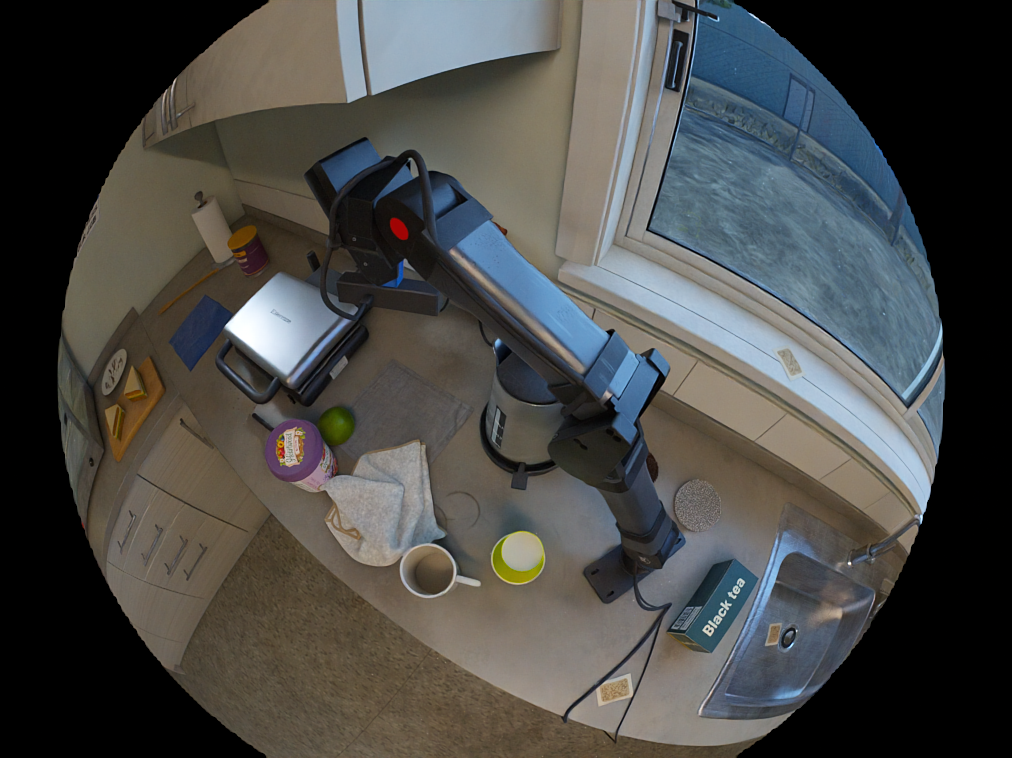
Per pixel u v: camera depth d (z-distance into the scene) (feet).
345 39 0.467
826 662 1.391
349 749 2.809
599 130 1.278
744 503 2.038
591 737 3.124
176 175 2.607
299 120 2.129
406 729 3.183
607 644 1.638
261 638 3.664
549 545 1.957
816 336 1.585
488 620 1.729
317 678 3.473
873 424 1.385
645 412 2.403
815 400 1.477
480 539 1.974
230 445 2.207
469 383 2.510
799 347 1.660
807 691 1.224
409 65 0.647
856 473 1.603
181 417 2.633
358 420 2.345
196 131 2.474
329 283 2.592
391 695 3.477
